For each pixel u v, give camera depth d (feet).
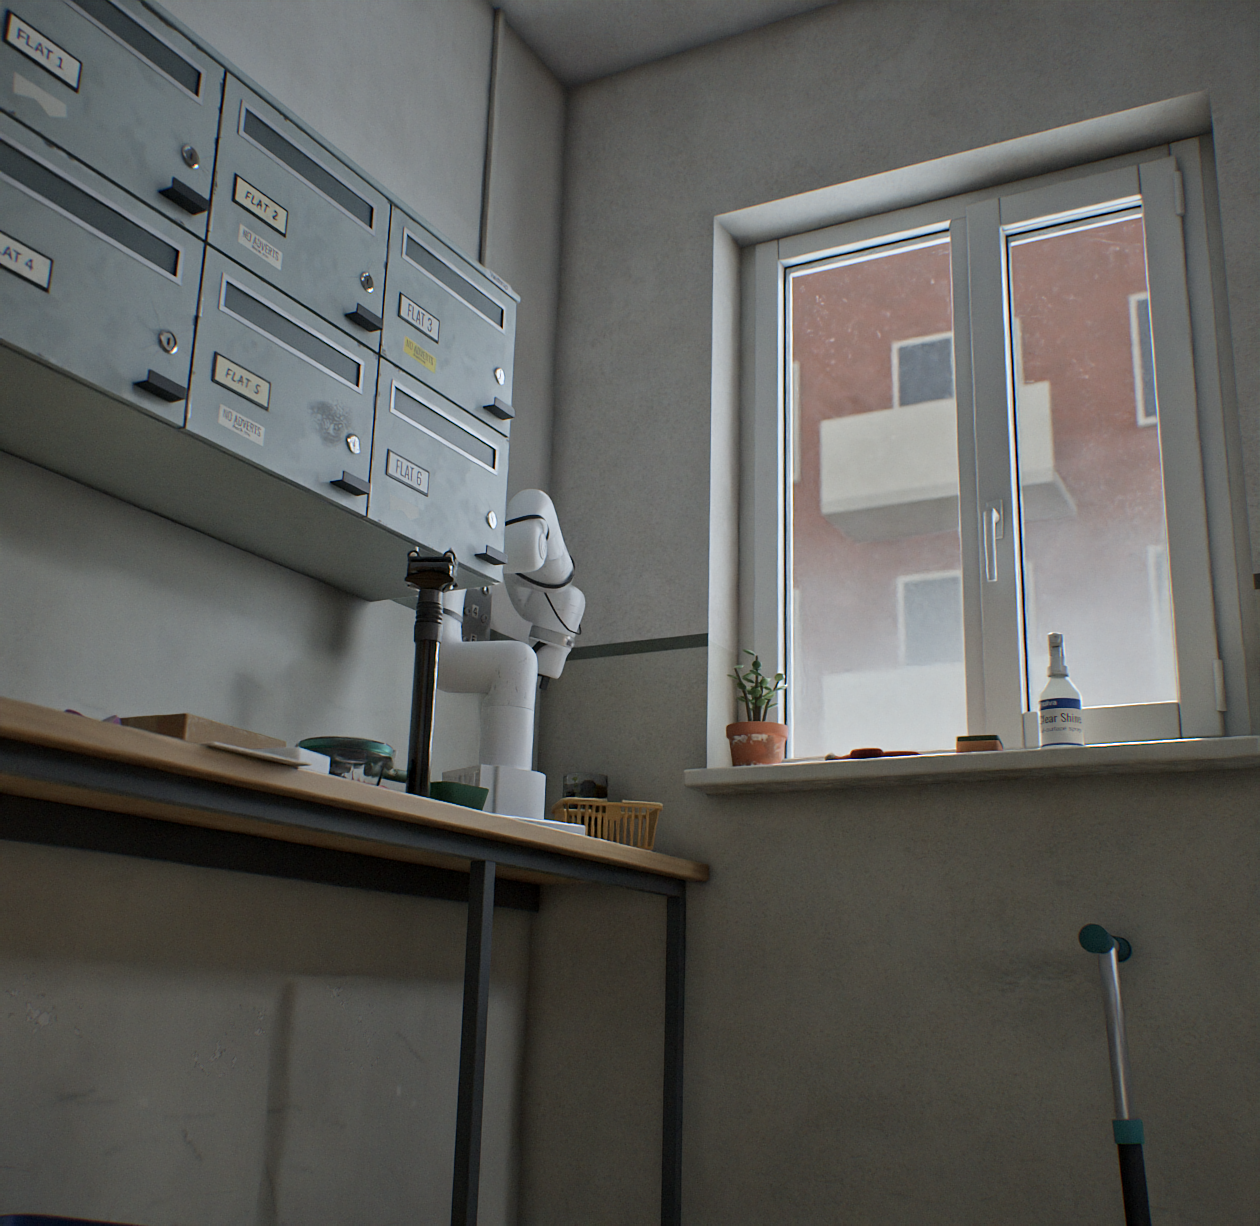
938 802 7.520
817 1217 7.295
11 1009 5.349
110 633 5.946
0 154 4.695
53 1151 5.448
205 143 5.547
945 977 7.282
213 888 6.309
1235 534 7.537
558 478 9.231
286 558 6.790
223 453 5.518
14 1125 5.310
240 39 7.040
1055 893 7.124
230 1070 6.289
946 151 8.450
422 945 7.586
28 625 5.591
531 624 8.882
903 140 8.610
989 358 8.363
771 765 7.673
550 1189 8.042
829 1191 7.298
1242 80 7.686
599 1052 8.103
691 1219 7.609
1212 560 7.551
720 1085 7.713
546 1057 8.256
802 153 8.938
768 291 9.299
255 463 5.628
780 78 9.161
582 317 9.460
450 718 8.020
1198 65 7.827
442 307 6.880
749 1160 7.537
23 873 5.456
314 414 5.958
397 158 8.119
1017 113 8.286
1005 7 8.496
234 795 4.971
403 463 6.462
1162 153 8.237
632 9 9.223
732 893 7.951
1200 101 7.872
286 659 6.878
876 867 7.594
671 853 8.191
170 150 5.375
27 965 5.430
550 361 9.425
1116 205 8.289
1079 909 7.051
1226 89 7.717
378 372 6.385
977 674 8.010
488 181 8.907
